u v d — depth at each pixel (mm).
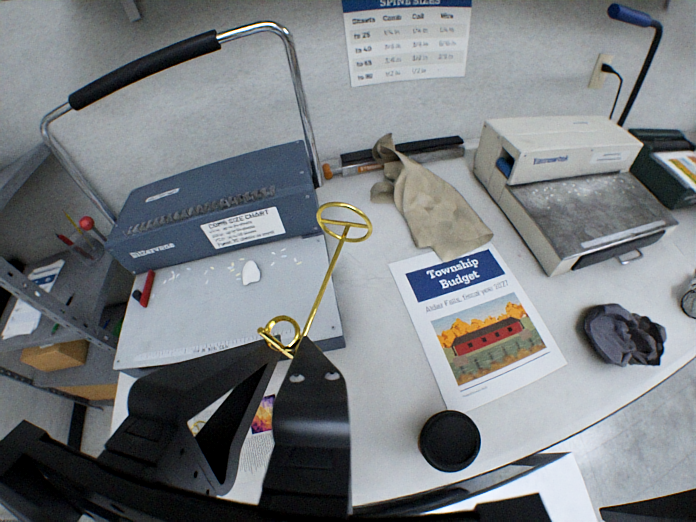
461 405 347
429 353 400
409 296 462
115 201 701
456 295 450
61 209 665
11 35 292
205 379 77
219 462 85
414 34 500
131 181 667
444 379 373
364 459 326
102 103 486
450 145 670
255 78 539
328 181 682
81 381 868
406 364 397
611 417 892
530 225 460
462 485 748
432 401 359
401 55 537
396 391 376
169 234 424
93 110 490
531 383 345
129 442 56
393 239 543
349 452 58
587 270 434
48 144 308
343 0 432
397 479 304
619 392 300
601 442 845
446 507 378
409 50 529
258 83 549
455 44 520
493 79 596
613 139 444
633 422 843
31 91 397
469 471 294
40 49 343
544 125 488
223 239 456
